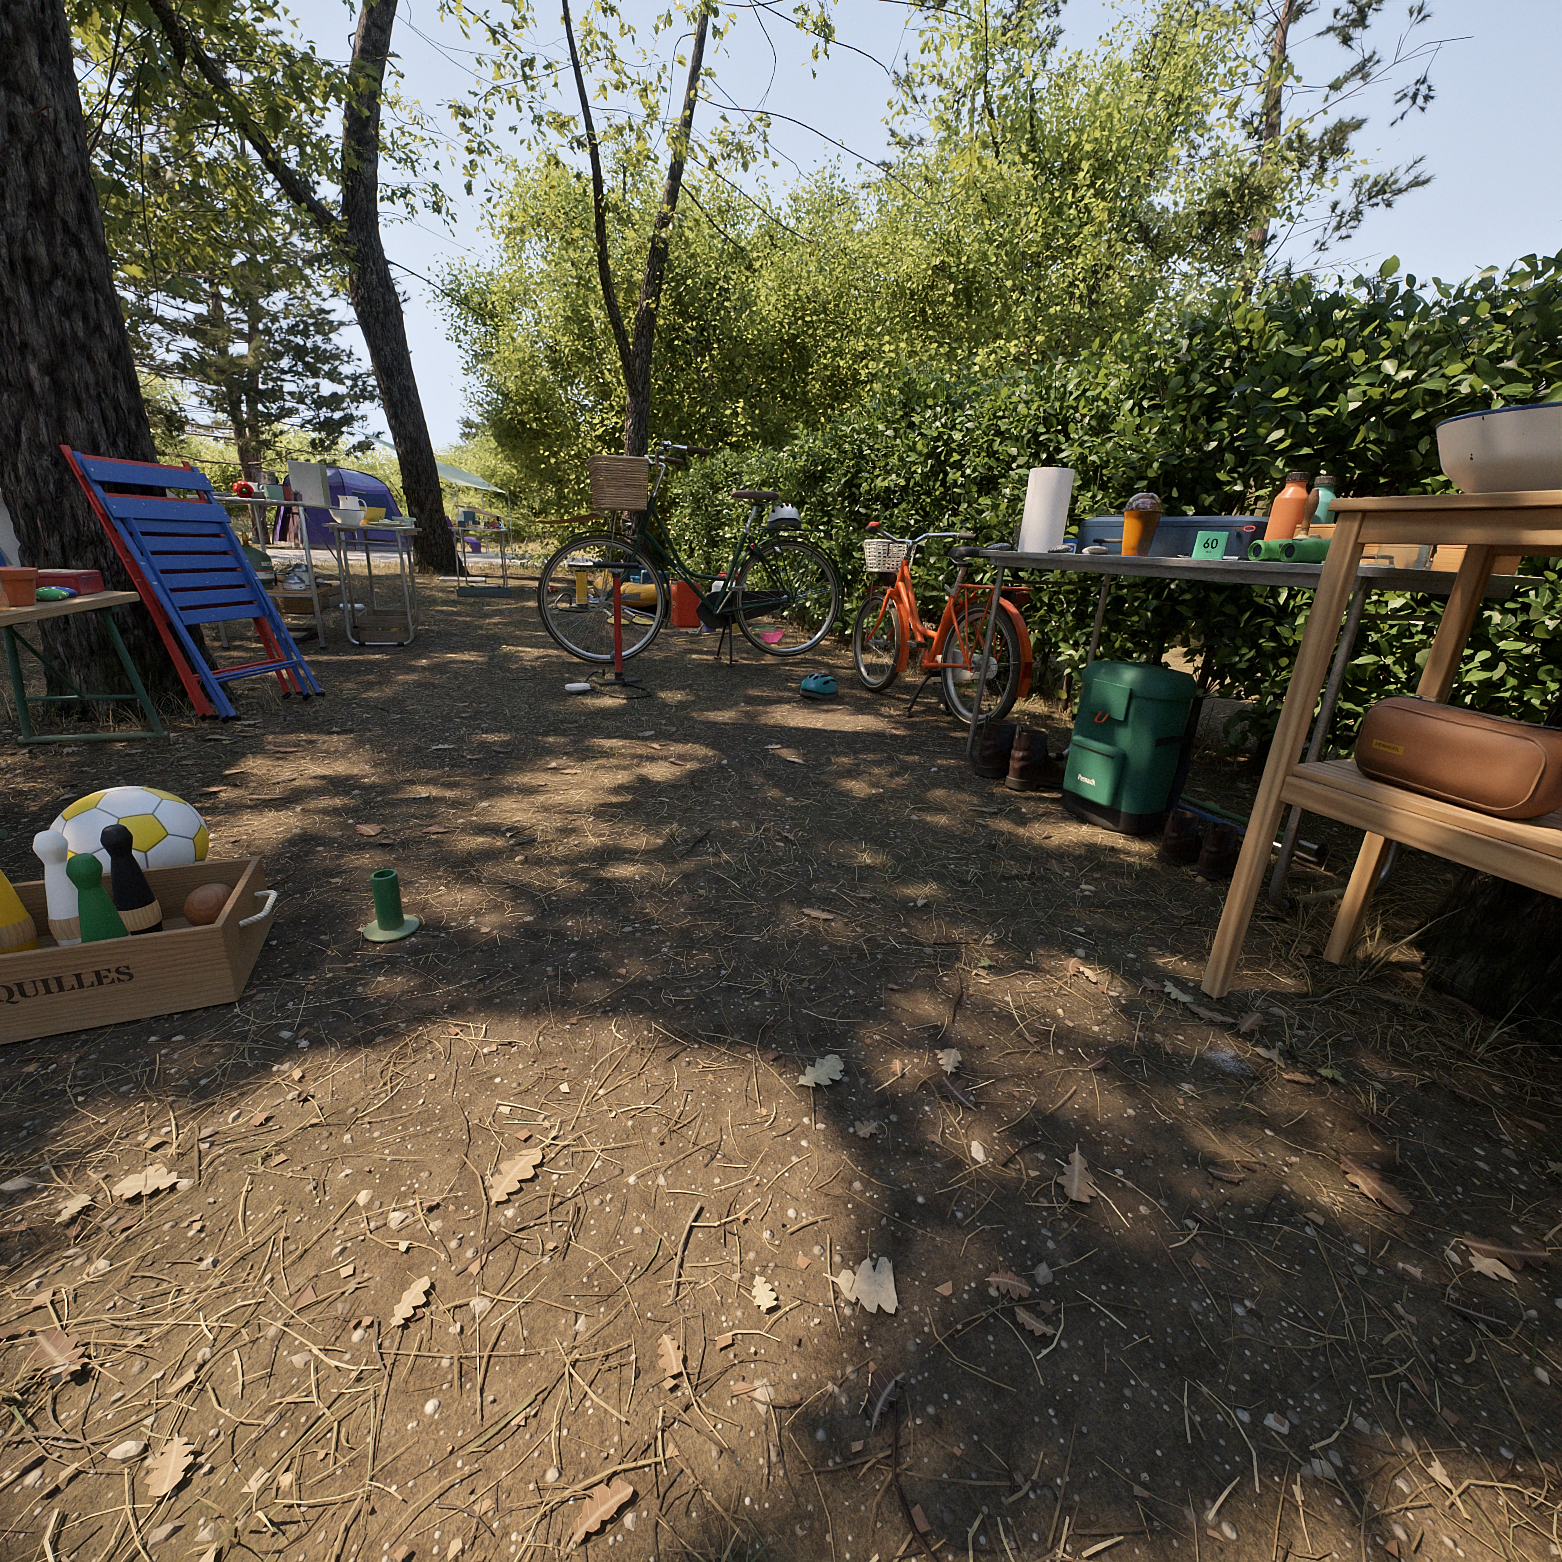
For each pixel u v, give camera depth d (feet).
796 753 8.004
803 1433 1.867
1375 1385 2.057
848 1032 3.426
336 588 19.379
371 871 4.743
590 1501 1.701
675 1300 2.169
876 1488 1.765
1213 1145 2.881
